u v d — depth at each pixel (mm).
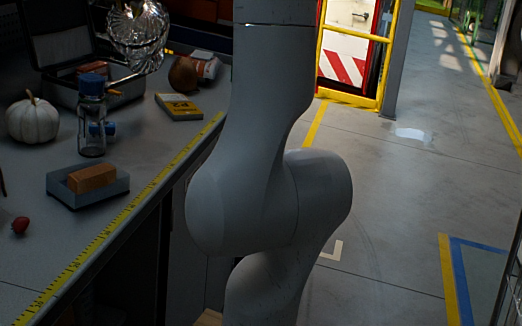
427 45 8831
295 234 750
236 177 684
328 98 5414
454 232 3494
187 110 1524
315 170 761
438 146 4820
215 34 2023
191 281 1676
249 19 682
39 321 785
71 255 914
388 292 2797
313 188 750
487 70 8019
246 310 776
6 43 1736
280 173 713
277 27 677
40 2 1422
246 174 686
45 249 915
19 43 1894
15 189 1053
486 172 4500
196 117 1519
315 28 717
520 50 7196
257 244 713
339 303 2643
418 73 7050
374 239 3227
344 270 2892
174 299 1534
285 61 687
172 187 1354
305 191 741
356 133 4711
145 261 1405
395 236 3305
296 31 686
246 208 685
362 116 5136
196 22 2288
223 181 680
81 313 1326
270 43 680
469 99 6407
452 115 5717
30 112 1190
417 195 3865
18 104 1208
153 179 1186
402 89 6231
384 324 2572
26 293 818
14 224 925
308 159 767
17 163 1138
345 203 796
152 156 1281
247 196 685
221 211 672
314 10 709
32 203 1023
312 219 756
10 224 956
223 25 2276
